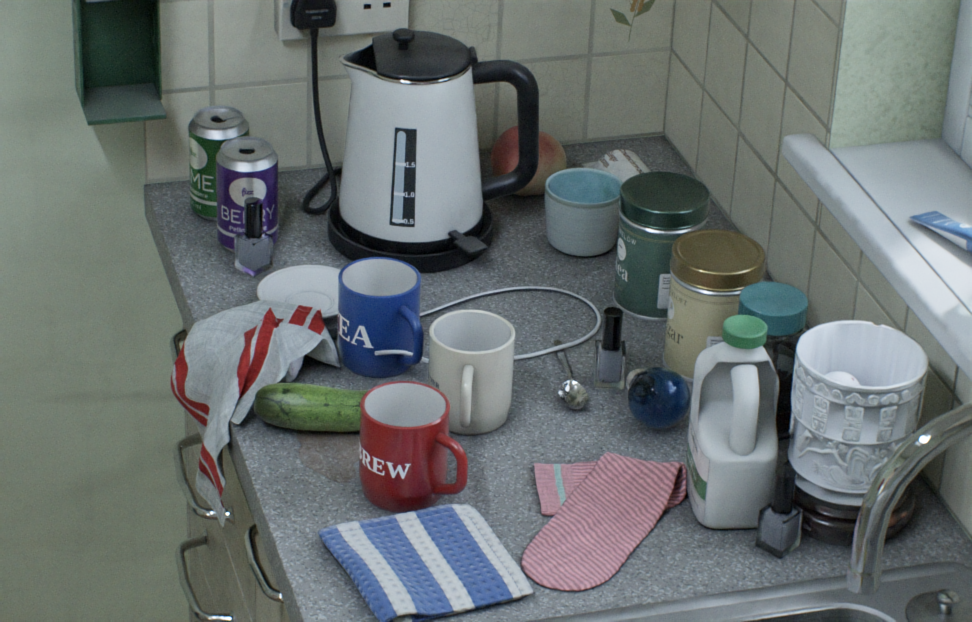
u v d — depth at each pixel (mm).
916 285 2346
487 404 2458
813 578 2297
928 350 2404
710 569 2303
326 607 2234
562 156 2883
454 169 2720
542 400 2537
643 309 2674
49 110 2824
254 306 2629
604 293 2724
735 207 2851
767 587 2276
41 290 2933
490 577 2261
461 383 2417
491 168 2900
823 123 2588
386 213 2727
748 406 2291
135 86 2827
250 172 2711
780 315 2417
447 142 2702
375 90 2682
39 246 2904
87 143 2856
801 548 2336
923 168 2551
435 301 2696
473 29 2916
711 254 2541
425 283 2728
